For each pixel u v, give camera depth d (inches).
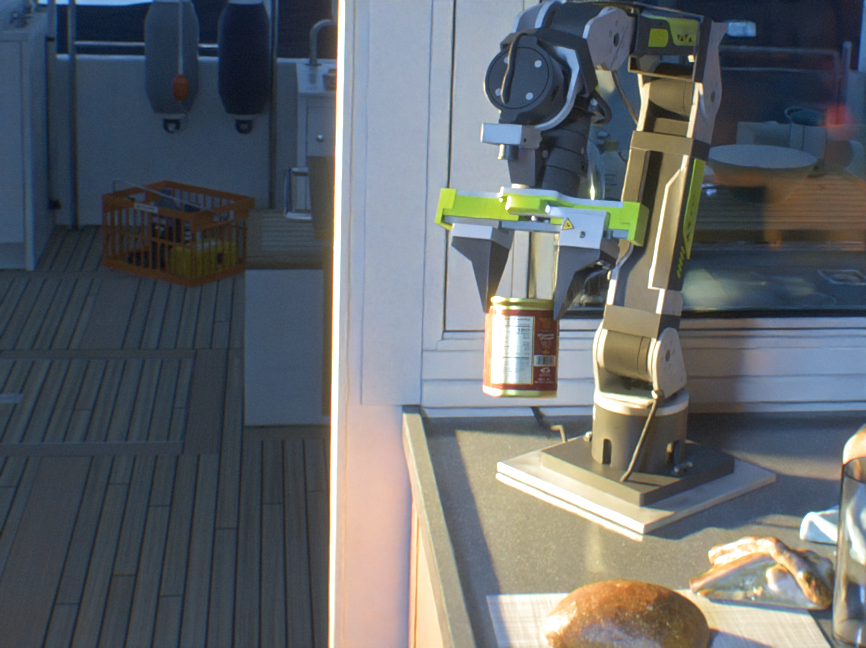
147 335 195.37
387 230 71.45
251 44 231.17
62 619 127.95
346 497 74.07
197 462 159.46
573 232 55.16
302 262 166.15
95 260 224.76
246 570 137.91
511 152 54.18
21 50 212.04
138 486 153.23
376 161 70.70
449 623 54.22
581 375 74.28
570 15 57.25
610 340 65.79
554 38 55.26
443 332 73.18
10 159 214.74
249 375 167.77
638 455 65.25
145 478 155.10
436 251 71.95
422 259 72.00
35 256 219.87
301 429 169.15
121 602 131.22
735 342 75.20
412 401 73.35
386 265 71.79
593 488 66.10
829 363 76.23
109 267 221.40
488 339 57.16
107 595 132.22
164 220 225.56
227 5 231.62
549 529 63.03
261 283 165.88
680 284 66.21
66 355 187.09
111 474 155.55
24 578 134.18
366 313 72.11
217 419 170.60
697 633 53.94
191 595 133.06
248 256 166.93
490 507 64.73
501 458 69.61
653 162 66.10
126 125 239.68
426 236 71.74
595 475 66.02
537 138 54.63
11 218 216.44
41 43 223.34
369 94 70.02
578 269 54.95
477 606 56.70
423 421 73.28
